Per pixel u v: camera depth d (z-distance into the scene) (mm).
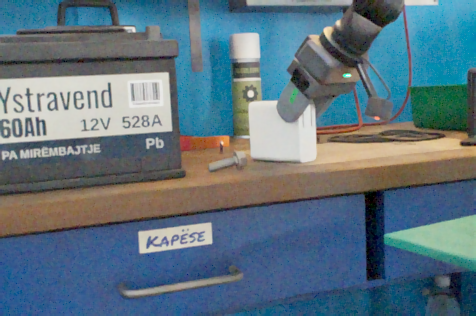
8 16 1164
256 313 1414
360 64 751
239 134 1270
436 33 1502
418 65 1494
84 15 1212
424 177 808
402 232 701
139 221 705
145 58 727
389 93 720
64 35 755
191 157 969
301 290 787
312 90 760
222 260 745
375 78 1456
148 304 718
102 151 724
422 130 1237
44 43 689
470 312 1634
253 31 1338
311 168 779
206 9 1296
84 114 713
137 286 711
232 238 746
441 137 1051
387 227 822
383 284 852
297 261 781
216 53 1314
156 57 730
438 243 647
